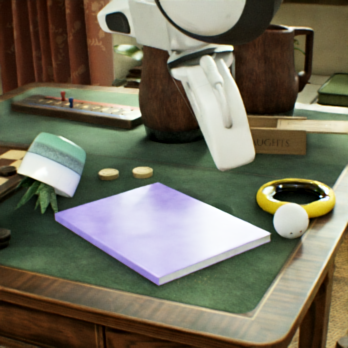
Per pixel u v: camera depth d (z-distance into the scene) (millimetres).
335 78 2668
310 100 2579
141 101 1246
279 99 1308
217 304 749
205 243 861
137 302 758
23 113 1462
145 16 627
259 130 1178
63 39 2287
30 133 1330
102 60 2258
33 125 1378
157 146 1238
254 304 747
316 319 1053
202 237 877
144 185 1070
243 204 994
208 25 491
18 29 2286
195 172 1115
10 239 908
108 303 757
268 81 1295
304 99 2593
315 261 832
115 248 856
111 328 791
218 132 625
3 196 1022
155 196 1002
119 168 1141
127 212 953
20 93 1624
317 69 2944
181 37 626
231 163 644
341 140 1245
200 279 801
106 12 671
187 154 1195
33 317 834
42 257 860
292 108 1344
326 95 2476
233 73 697
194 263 815
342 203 987
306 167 1123
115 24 674
